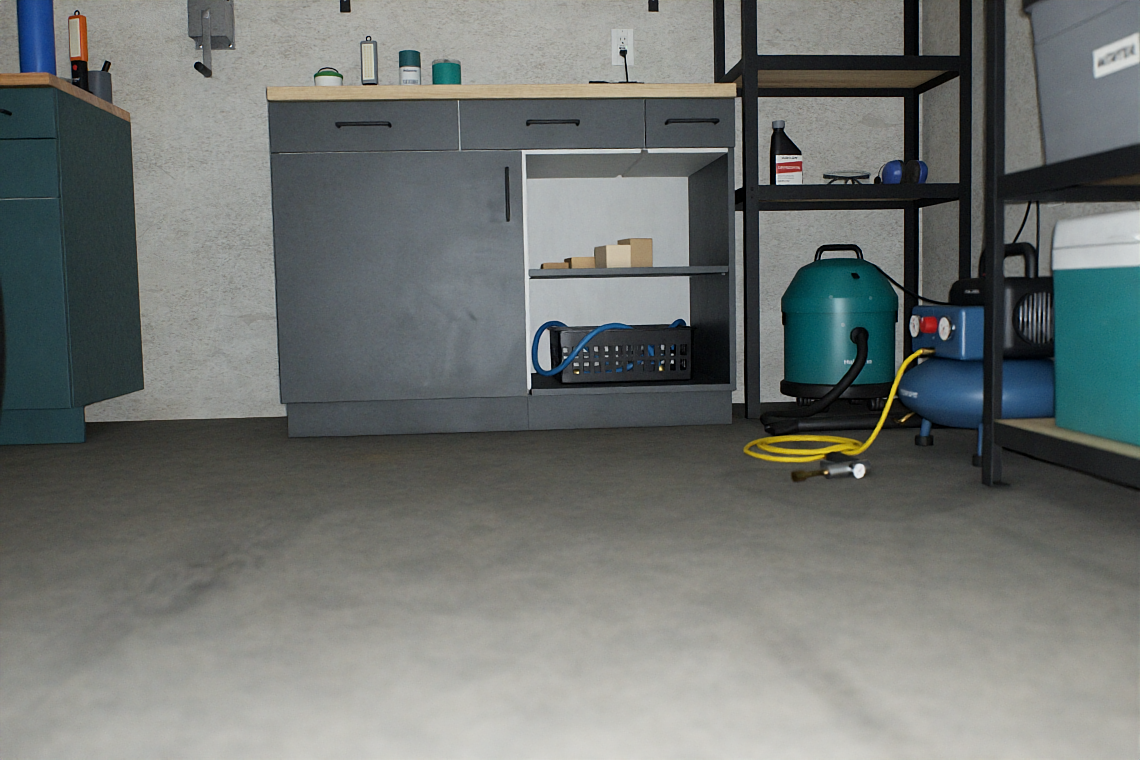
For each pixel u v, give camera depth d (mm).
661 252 3171
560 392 2626
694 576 1281
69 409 2603
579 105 2551
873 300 2842
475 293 2569
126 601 1218
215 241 3072
